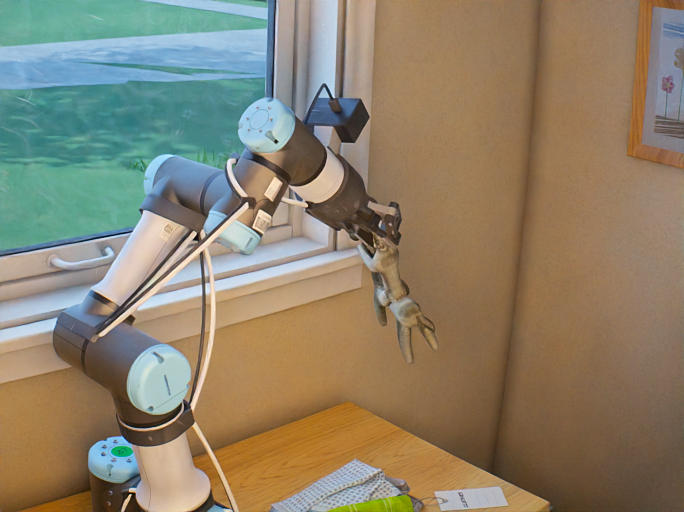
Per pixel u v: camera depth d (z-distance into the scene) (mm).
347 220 1223
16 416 1315
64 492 1388
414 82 1744
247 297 1552
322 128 1162
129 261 1080
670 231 1763
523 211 2038
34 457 1344
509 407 2114
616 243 1865
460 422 2031
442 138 1820
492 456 2149
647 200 1801
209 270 1057
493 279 2009
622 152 1839
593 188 1900
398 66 1710
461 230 1906
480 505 1394
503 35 1893
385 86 1697
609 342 1891
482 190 1929
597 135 1882
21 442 1326
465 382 2013
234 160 1079
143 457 1014
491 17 1859
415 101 1754
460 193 1884
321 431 1633
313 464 1521
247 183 1047
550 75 1960
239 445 1574
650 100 1764
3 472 1311
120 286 1069
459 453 2054
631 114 1793
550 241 1995
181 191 1098
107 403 1419
